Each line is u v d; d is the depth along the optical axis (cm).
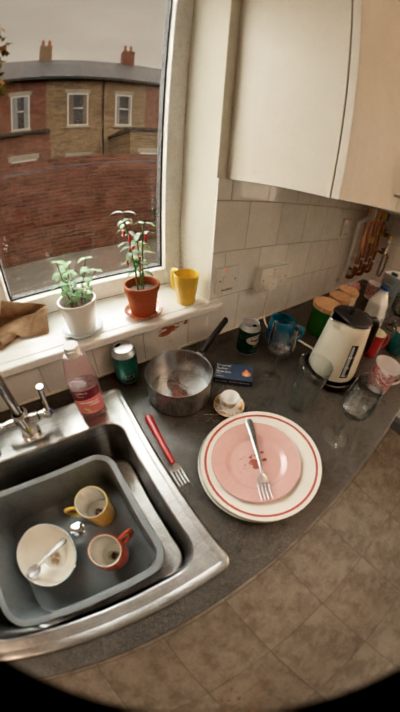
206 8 38.3
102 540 41.7
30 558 34.6
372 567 79.3
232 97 49.3
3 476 43.0
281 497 41.5
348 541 94.0
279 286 92.4
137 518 43.8
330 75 30.2
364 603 64.1
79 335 59.8
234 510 38.8
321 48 28.4
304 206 83.7
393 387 70.8
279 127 43.3
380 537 92.5
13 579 27.3
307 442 51.3
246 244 76.7
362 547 89.8
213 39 42.1
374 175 43.3
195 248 77.4
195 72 51.6
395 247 128.6
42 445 47.4
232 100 49.7
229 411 61.7
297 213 83.4
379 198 49.4
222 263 74.9
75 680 30.3
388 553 83.7
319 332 90.7
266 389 69.4
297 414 62.2
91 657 15.6
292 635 57.0
